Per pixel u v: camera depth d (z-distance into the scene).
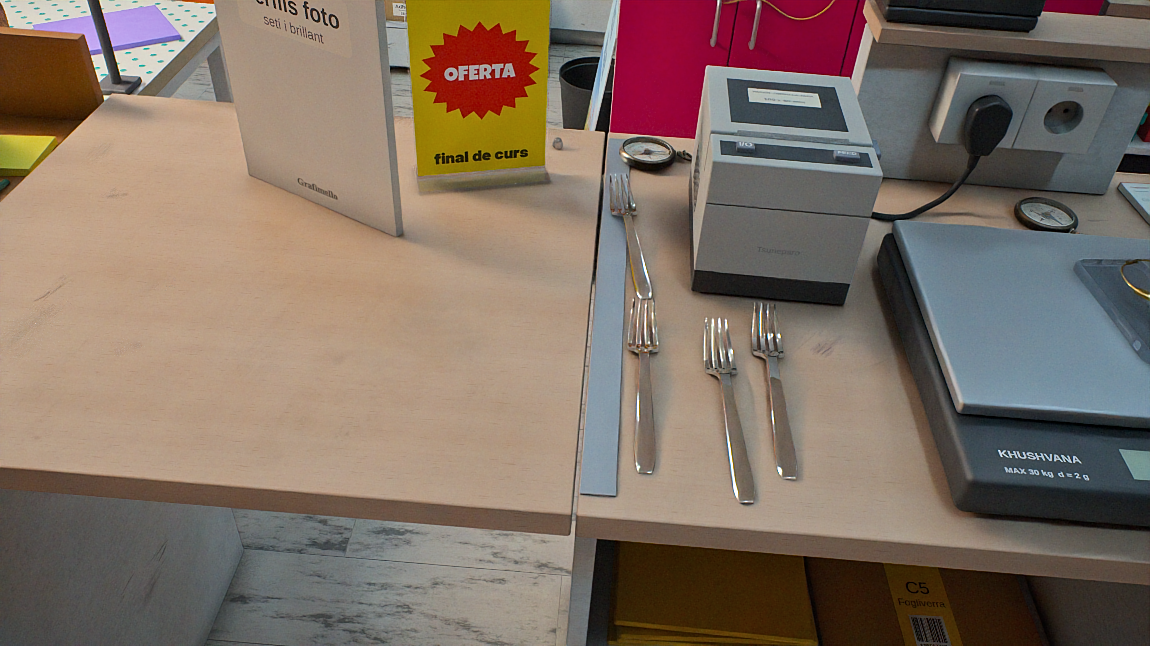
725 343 0.841
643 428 0.747
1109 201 1.078
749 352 0.834
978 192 1.077
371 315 0.845
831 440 0.754
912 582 0.985
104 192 0.978
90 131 1.075
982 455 0.688
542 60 0.972
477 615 1.676
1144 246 0.892
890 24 0.961
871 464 0.736
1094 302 0.817
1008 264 0.856
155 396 0.751
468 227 0.964
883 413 0.782
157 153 1.045
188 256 0.899
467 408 0.760
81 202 0.961
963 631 0.943
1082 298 0.820
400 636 1.635
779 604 0.938
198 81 3.255
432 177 1.037
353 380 0.778
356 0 0.797
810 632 0.915
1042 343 0.768
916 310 0.823
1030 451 0.694
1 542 1.012
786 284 0.878
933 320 0.785
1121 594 0.835
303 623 1.644
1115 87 0.956
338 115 0.889
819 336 0.857
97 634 1.234
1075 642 0.904
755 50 1.996
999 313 0.797
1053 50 0.957
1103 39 0.961
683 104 2.086
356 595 1.694
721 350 0.824
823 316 0.880
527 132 1.022
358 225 0.956
